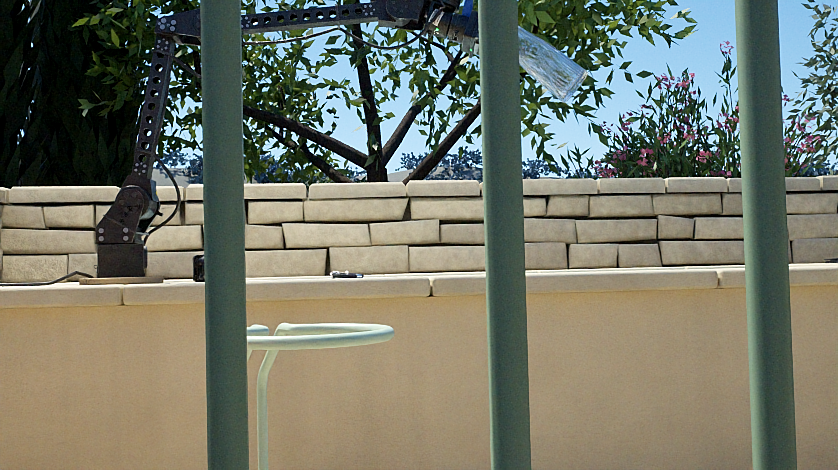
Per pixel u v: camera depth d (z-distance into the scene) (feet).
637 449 5.508
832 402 5.659
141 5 21.067
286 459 5.273
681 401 5.551
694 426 5.553
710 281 5.501
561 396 5.469
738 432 5.583
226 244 0.915
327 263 12.732
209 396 0.914
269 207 12.477
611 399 5.503
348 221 12.790
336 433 5.311
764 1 0.989
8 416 5.113
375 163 24.440
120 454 5.171
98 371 5.177
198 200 13.442
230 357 0.912
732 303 5.613
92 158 25.272
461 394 5.403
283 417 5.281
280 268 12.471
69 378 5.158
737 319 5.613
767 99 0.985
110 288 5.111
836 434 5.653
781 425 0.971
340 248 12.583
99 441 5.162
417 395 5.373
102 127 25.268
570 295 5.502
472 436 5.399
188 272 12.315
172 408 5.214
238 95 0.931
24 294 5.056
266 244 12.456
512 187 0.952
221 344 0.909
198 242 12.357
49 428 5.134
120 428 5.177
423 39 30.063
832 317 5.682
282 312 5.306
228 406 0.908
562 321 5.489
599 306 5.519
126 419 5.183
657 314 5.557
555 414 5.461
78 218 12.187
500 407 0.944
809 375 5.649
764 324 0.981
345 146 24.696
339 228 12.574
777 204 0.982
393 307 5.379
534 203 12.909
